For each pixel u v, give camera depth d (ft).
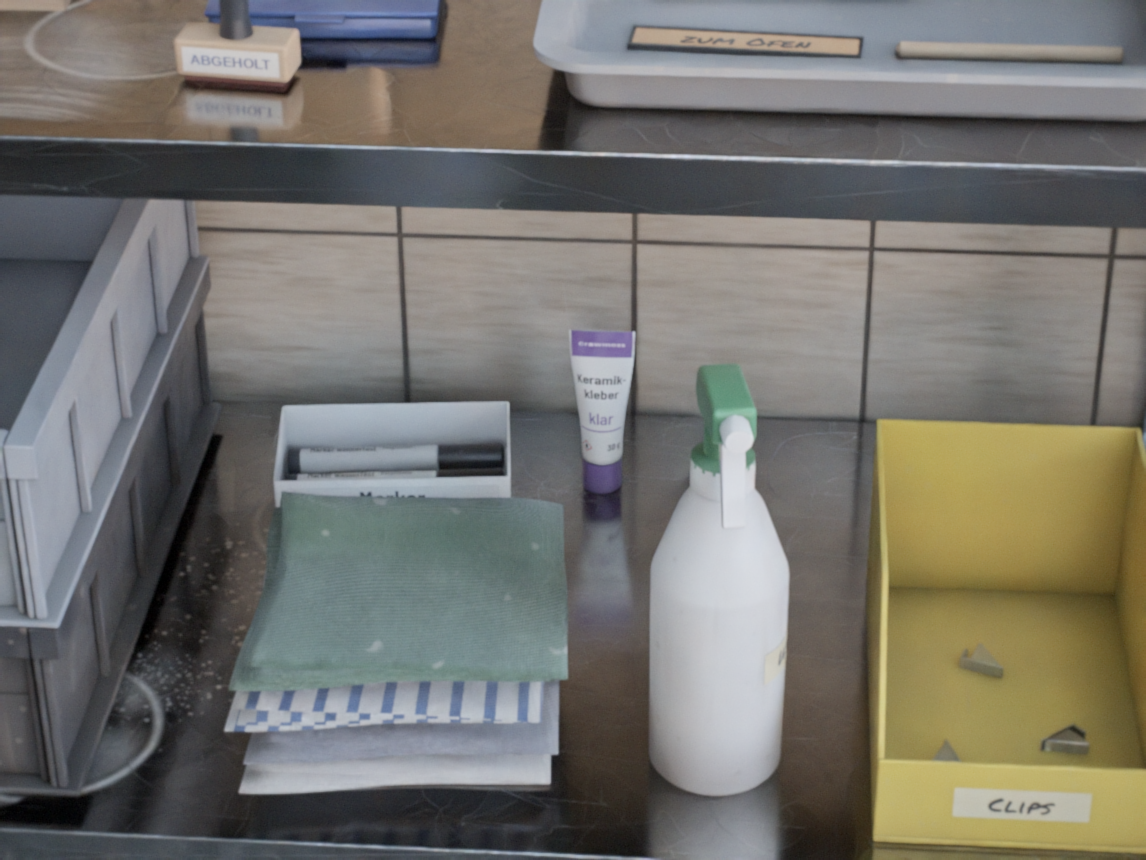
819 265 5.557
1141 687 4.738
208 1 4.169
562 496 5.457
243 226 5.612
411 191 3.857
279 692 4.621
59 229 5.442
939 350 5.643
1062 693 4.861
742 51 4.054
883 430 4.965
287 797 4.640
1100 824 4.473
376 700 4.600
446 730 4.653
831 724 4.808
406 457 5.478
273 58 3.969
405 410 5.553
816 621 5.079
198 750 4.753
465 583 4.754
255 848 4.550
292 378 5.804
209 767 4.712
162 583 5.199
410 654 4.573
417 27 4.140
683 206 3.836
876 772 4.490
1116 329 5.584
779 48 4.064
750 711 4.544
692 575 4.415
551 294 5.642
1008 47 4.024
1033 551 5.083
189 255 5.490
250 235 5.622
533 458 5.583
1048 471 4.985
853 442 5.630
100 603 4.779
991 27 4.148
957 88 3.849
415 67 4.061
